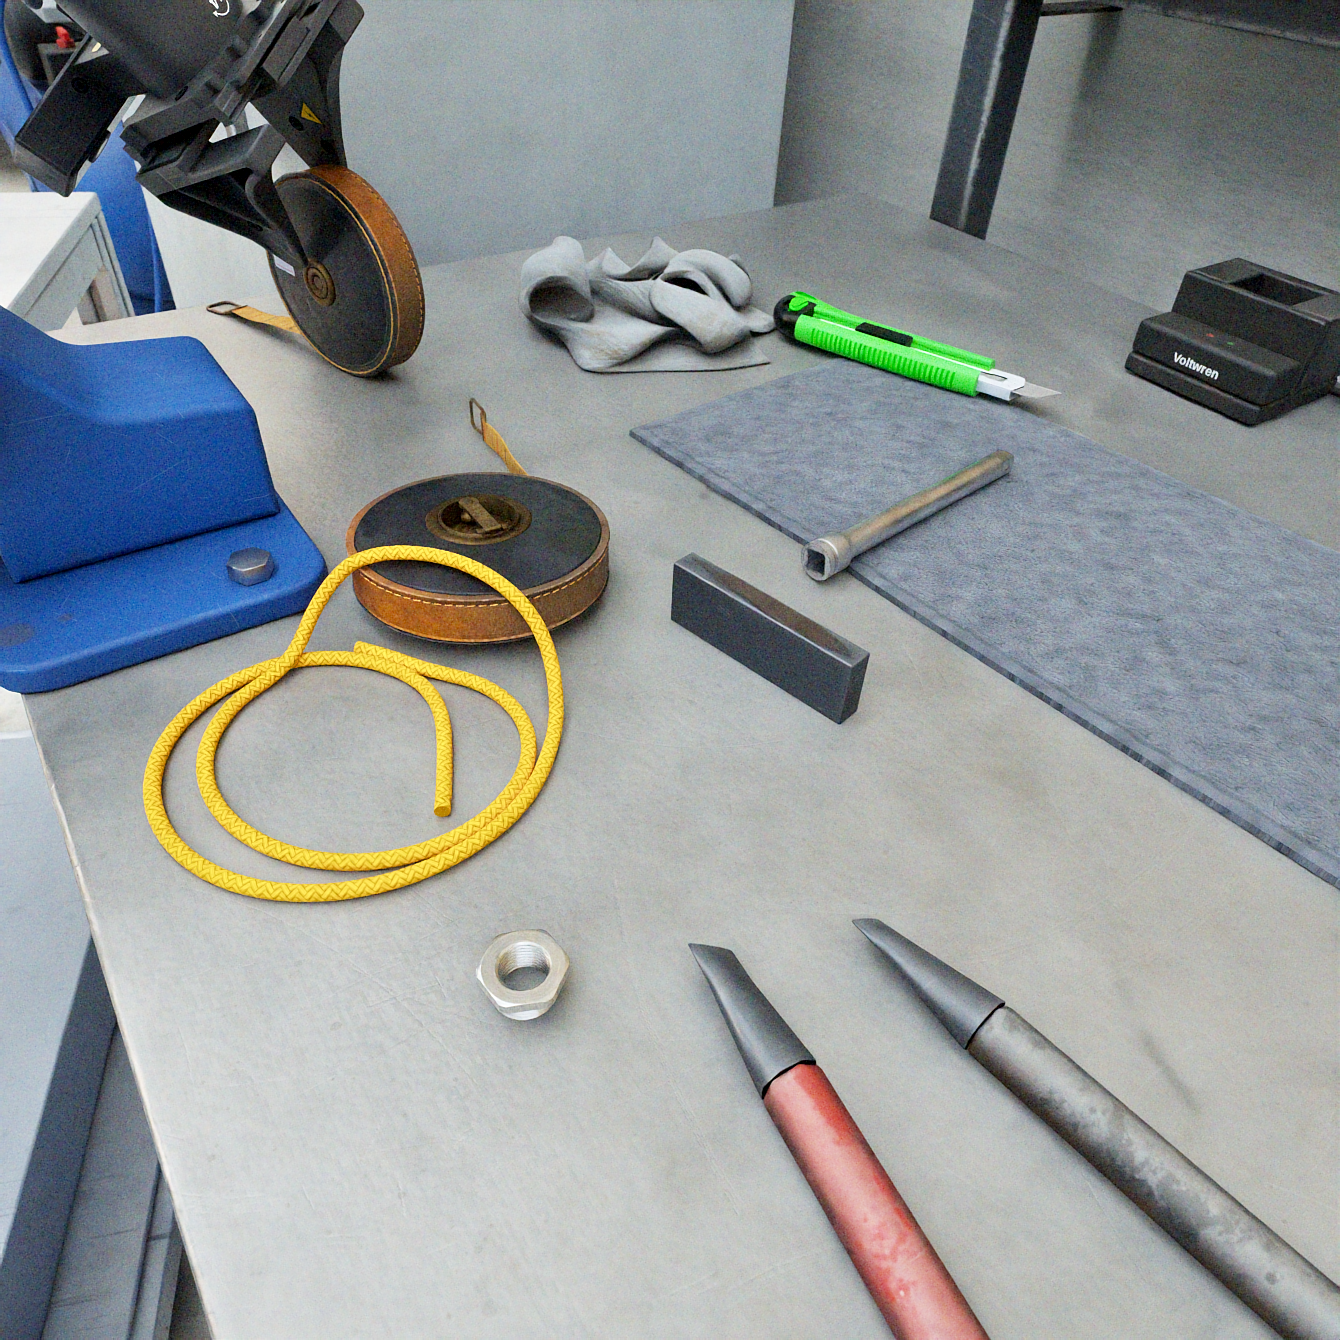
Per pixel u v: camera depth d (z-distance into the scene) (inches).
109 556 16.26
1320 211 29.70
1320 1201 10.11
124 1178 35.63
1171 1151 9.81
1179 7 25.77
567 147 33.08
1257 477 21.47
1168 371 24.26
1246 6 24.53
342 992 11.33
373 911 12.17
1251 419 23.01
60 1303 32.65
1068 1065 10.39
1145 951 12.26
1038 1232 9.76
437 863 12.50
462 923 12.10
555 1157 10.08
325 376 22.97
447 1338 8.86
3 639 14.75
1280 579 18.28
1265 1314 9.05
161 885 12.30
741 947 12.03
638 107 33.71
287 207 21.13
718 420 21.90
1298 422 23.59
